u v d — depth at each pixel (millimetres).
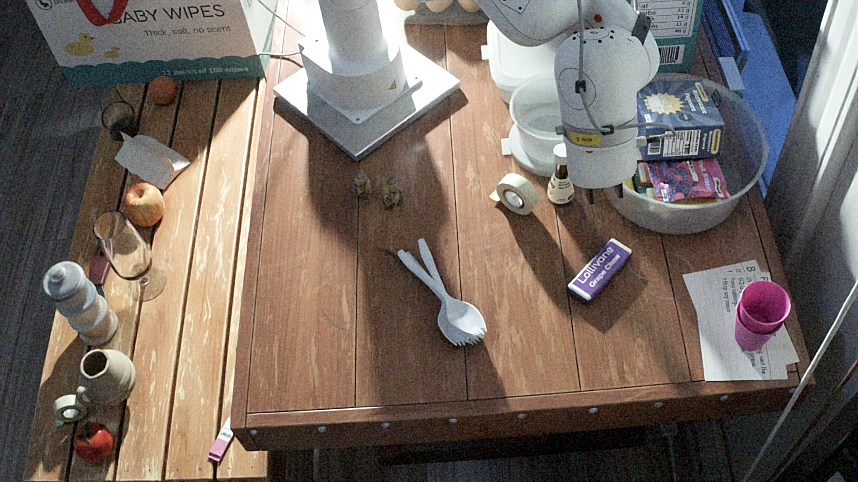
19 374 1992
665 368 994
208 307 1482
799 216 1093
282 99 1290
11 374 1994
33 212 2288
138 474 1313
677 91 1110
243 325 1078
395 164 1207
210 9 1651
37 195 2323
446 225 1140
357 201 1175
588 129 835
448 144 1220
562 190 1115
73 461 1333
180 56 1763
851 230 967
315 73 1234
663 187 1058
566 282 1075
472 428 1015
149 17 1674
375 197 1177
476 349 1031
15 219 2280
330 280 1105
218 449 1321
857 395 796
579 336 1029
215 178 1651
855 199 949
